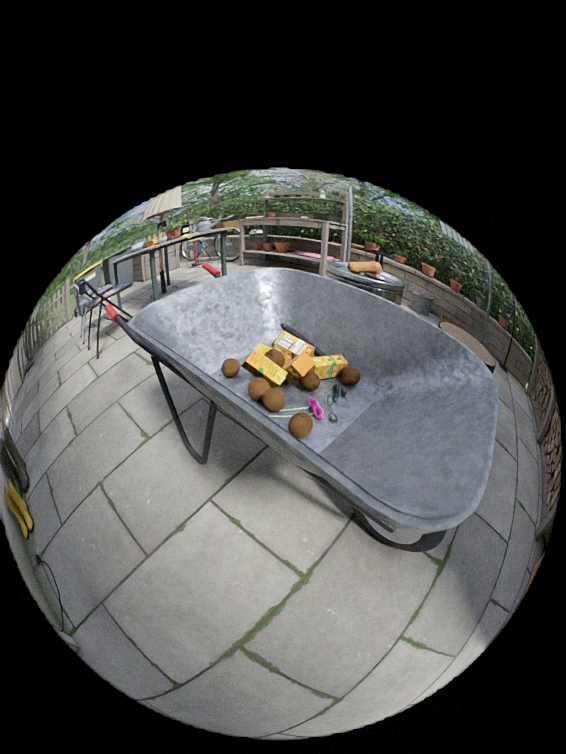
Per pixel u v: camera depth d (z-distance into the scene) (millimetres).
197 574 729
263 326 846
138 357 1421
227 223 2348
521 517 783
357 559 768
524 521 763
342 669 538
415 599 666
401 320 612
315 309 773
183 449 1004
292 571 749
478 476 279
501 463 993
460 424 402
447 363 563
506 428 1162
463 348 515
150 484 908
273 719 389
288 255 2335
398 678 469
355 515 859
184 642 583
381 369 708
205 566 747
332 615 661
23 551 523
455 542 774
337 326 749
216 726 309
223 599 687
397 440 486
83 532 759
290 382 730
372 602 678
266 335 854
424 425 475
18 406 1302
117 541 762
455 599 633
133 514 831
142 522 817
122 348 1522
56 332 2398
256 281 780
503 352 1674
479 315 1665
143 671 463
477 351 899
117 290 1273
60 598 537
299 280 764
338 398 677
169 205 986
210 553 773
